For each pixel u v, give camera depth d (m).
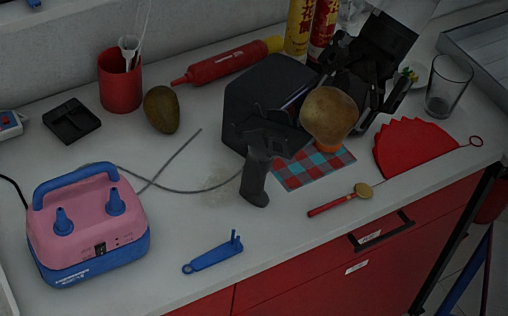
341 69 0.974
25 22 1.036
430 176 1.279
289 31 1.302
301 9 1.248
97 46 1.402
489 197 2.054
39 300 1.126
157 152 1.330
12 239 1.206
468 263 1.560
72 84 1.448
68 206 1.101
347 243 1.322
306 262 1.297
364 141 1.340
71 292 1.135
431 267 1.694
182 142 1.345
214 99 1.421
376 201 1.243
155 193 1.266
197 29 1.492
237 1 1.482
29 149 1.342
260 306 1.351
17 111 1.411
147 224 1.141
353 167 1.297
